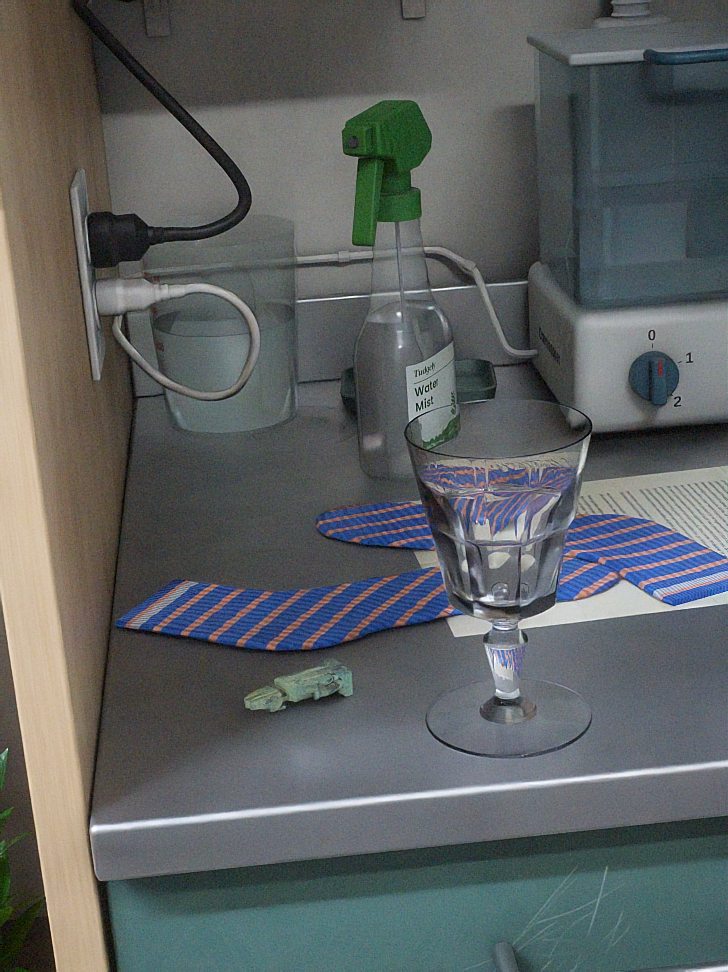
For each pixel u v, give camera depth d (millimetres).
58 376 825
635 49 1115
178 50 1304
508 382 1358
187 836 770
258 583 1011
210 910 803
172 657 924
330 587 989
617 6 1284
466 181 1359
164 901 799
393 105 1105
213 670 906
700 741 802
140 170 1332
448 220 1368
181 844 771
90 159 1161
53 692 753
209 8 1296
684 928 831
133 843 768
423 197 1360
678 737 807
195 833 770
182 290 1029
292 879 801
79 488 878
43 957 2197
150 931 803
